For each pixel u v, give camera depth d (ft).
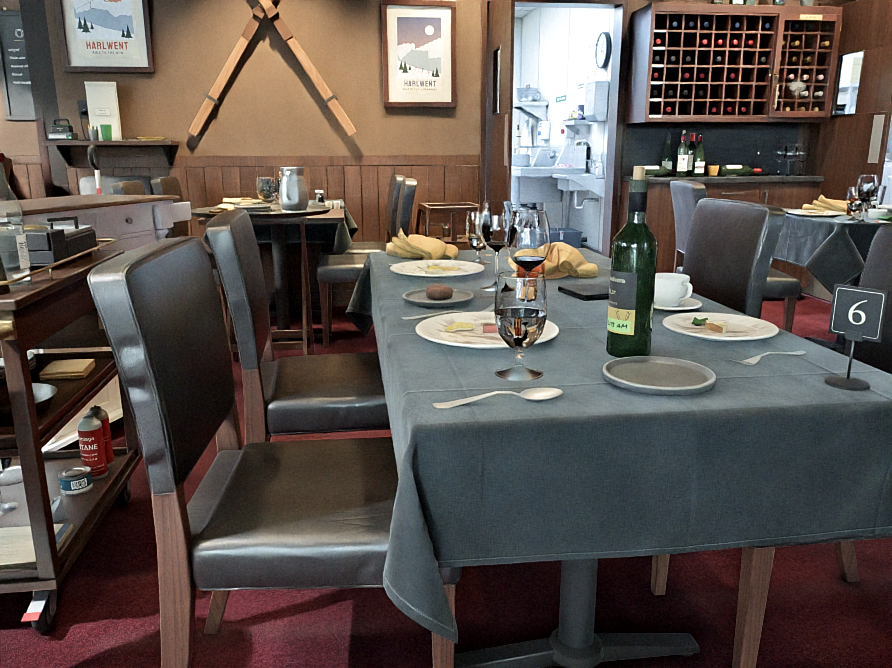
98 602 5.997
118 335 3.590
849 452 3.373
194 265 4.576
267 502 4.319
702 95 16.420
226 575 3.968
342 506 4.263
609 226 17.808
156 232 10.172
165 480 3.809
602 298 5.675
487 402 3.392
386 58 16.065
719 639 5.515
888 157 32.616
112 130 15.532
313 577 3.984
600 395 3.481
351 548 3.959
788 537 3.474
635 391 3.536
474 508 3.228
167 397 3.770
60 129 15.100
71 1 15.048
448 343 4.151
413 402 3.396
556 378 3.741
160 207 10.046
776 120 16.455
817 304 17.240
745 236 7.233
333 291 17.239
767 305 17.154
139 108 15.755
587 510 3.284
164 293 3.948
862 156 15.927
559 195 24.689
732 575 6.338
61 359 7.413
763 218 6.996
